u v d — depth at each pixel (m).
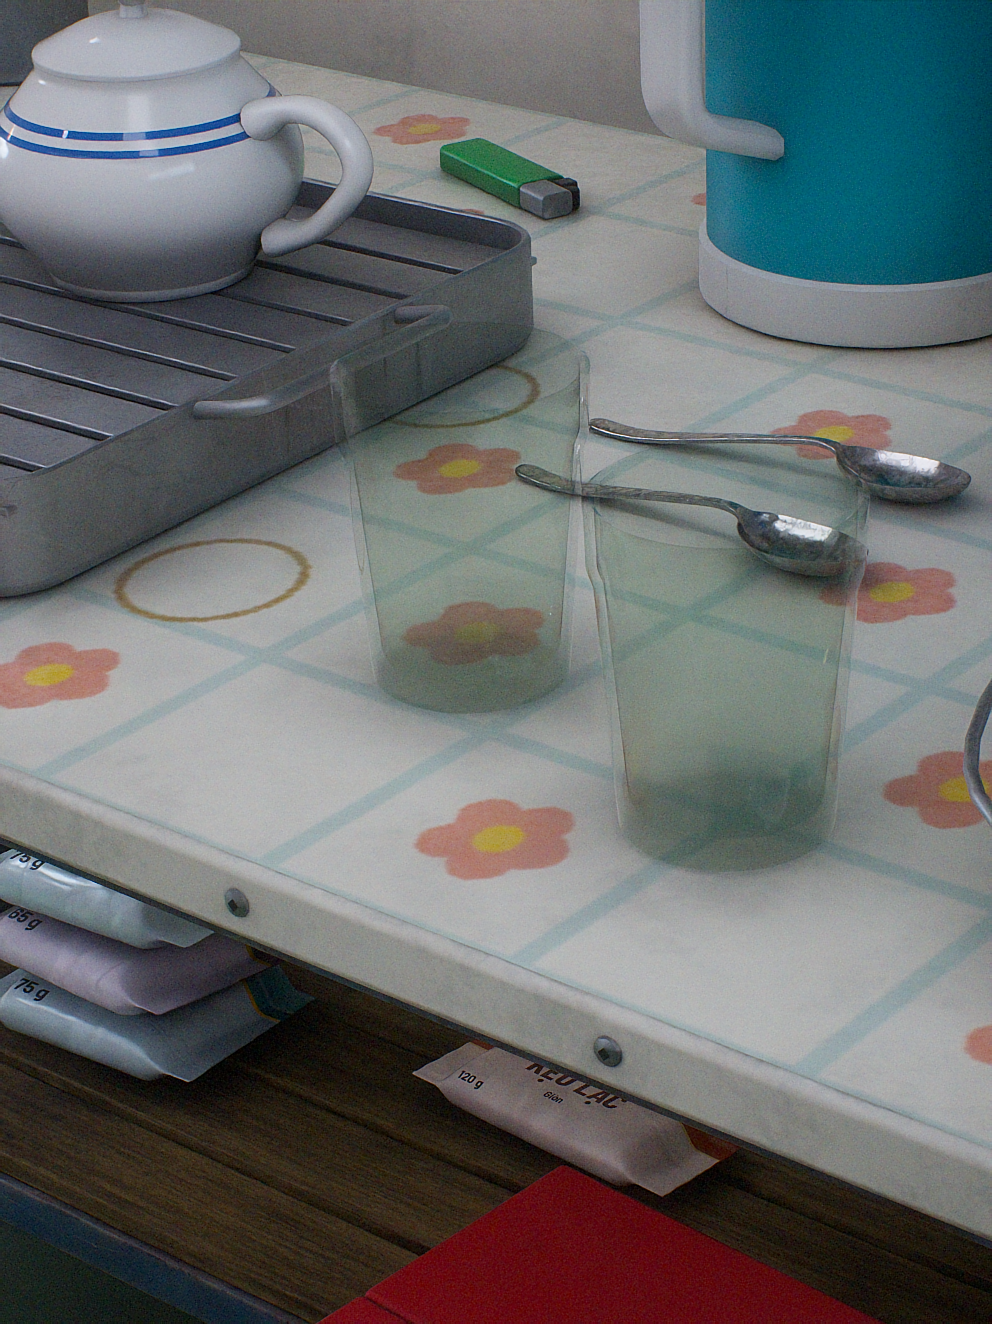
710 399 1.151
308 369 1.097
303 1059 1.590
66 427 1.065
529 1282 1.108
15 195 1.140
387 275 1.177
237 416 1.045
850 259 1.174
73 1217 1.505
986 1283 1.420
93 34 1.141
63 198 1.128
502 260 1.168
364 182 1.134
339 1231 1.466
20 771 0.924
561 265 1.277
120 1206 1.488
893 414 1.133
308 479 1.100
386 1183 1.497
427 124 1.444
